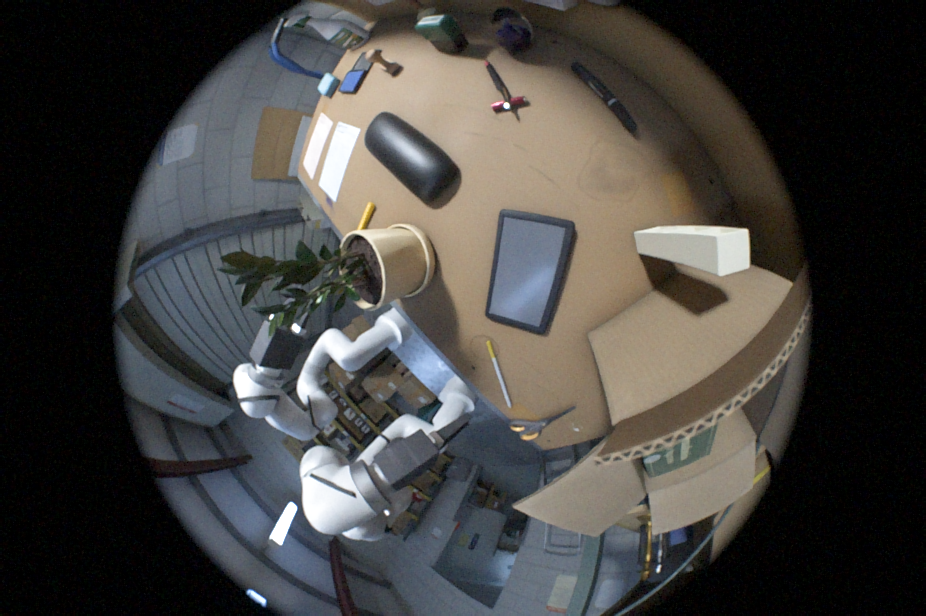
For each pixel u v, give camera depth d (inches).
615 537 17.70
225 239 20.71
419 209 11.00
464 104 6.44
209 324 25.72
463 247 10.94
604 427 11.45
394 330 21.91
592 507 4.04
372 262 9.06
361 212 13.30
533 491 100.88
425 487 92.48
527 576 20.55
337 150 11.30
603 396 10.52
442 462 113.80
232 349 41.44
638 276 6.87
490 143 7.32
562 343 10.60
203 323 22.68
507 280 10.15
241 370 6.92
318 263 5.84
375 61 4.17
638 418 2.84
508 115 6.07
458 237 10.78
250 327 47.88
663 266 5.86
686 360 3.00
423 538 62.28
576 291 8.98
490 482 122.08
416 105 7.25
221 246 20.42
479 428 81.90
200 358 23.61
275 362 8.38
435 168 8.11
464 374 15.81
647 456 4.23
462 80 5.46
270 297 50.85
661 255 4.41
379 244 8.20
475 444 92.77
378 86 6.81
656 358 4.24
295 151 22.78
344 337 17.78
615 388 5.10
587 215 7.07
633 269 6.90
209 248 16.66
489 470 106.74
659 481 4.26
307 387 15.35
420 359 27.12
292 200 35.55
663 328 4.68
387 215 12.30
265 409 7.16
